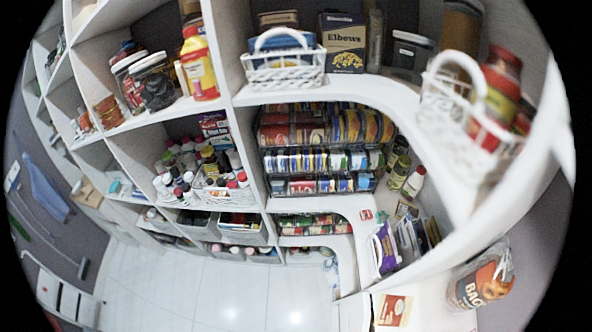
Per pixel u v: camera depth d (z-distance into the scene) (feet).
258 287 3.824
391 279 0.875
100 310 2.143
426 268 0.561
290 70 1.121
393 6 1.314
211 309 3.310
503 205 0.220
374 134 1.526
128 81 1.171
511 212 0.261
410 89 1.247
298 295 3.621
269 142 1.677
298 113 1.781
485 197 0.420
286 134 1.631
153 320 2.708
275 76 1.158
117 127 1.370
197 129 2.748
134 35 1.457
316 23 1.597
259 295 3.663
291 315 3.244
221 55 0.996
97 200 2.393
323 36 1.289
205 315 3.161
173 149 2.711
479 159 0.389
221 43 0.970
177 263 4.233
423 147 0.681
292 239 3.169
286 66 1.151
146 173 2.251
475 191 0.454
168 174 2.233
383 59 1.860
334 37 1.286
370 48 1.368
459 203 0.440
